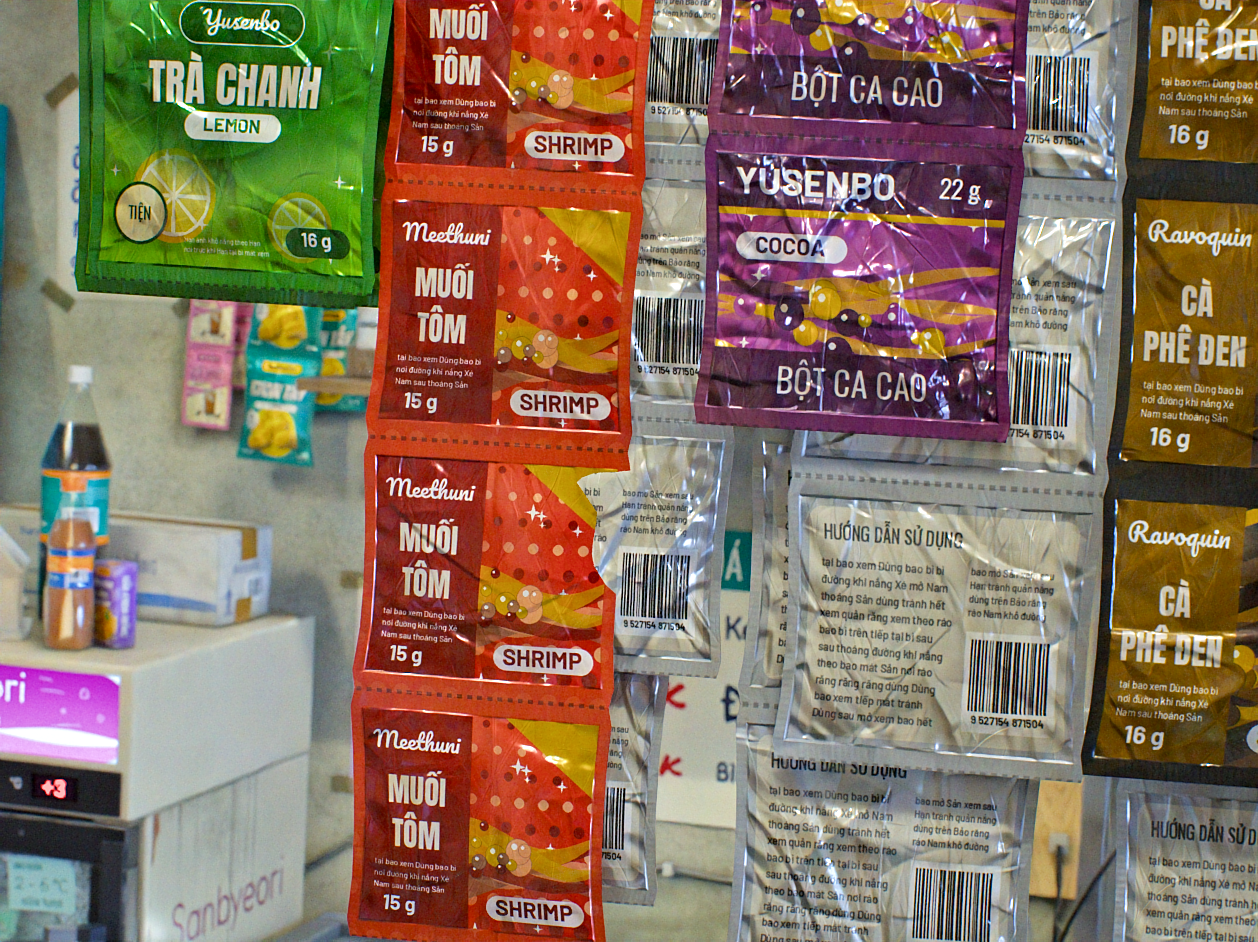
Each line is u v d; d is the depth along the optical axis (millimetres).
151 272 980
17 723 3561
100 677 3525
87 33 982
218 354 4078
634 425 960
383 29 952
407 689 971
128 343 4153
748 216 922
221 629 3857
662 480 960
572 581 963
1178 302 892
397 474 965
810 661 940
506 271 955
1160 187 890
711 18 945
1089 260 920
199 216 970
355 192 955
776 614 948
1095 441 919
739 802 955
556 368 955
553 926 970
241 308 4090
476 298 957
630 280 949
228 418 4084
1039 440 920
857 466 931
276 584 4112
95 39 973
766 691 952
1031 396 919
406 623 969
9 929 3718
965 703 930
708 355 930
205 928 3764
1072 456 920
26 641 3667
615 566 962
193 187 970
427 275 960
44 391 4196
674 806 3959
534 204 953
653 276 953
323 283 962
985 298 919
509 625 963
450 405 962
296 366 4007
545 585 962
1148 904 918
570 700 963
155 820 3594
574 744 963
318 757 4111
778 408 927
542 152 950
